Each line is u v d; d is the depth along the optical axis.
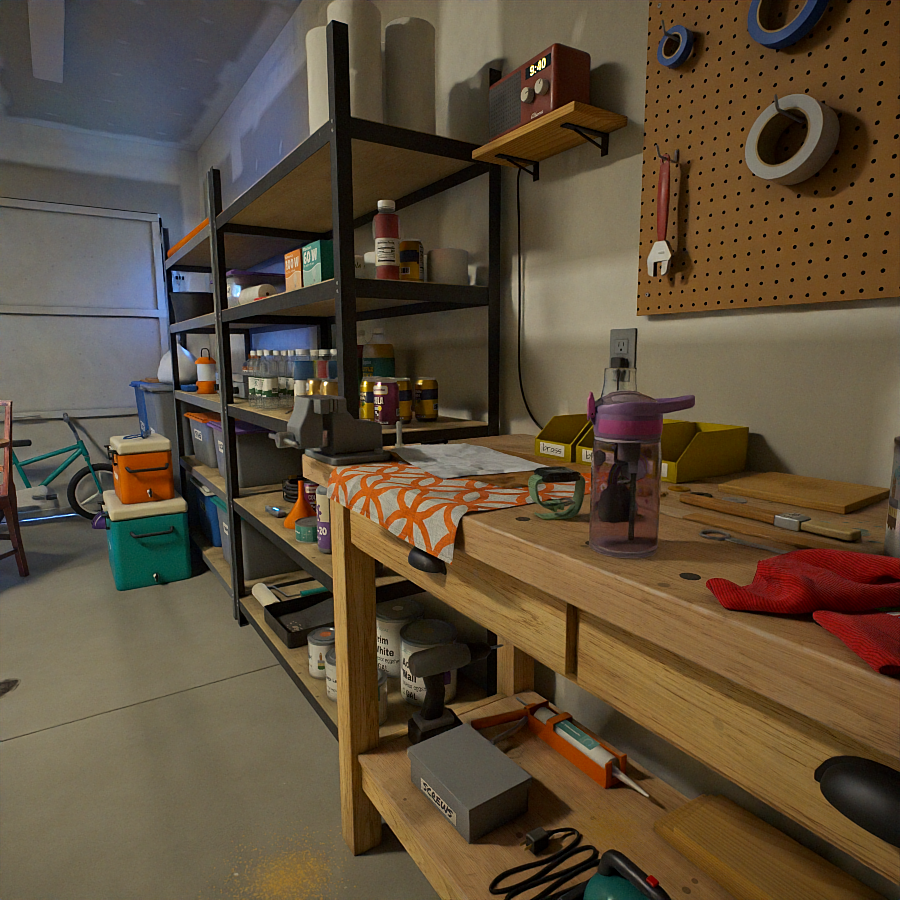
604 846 1.072
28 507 4.181
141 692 2.026
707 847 0.998
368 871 1.317
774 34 0.919
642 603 0.541
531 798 1.189
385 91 1.578
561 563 0.626
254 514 2.197
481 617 0.861
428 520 0.829
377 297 1.410
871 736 0.391
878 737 0.388
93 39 2.893
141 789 1.571
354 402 1.408
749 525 0.712
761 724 0.515
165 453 3.009
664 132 1.138
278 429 1.846
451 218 1.788
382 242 1.511
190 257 3.122
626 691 0.641
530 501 0.845
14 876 1.309
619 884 0.870
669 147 1.132
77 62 3.117
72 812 1.493
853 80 0.871
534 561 0.663
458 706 1.724
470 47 1.643
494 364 1.610
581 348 1.395
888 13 0.829
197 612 2.658
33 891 1.272
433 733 1.323
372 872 1.314
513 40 1.498
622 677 0.644
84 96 3.523
